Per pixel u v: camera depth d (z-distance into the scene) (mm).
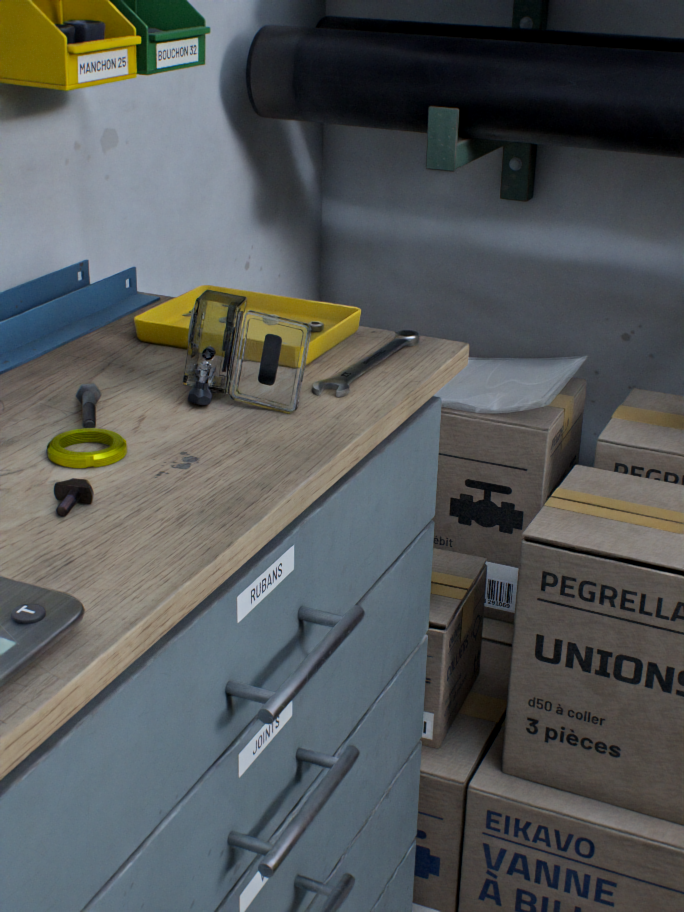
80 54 1029
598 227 1765
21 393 1038
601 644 1300
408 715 1270
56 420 986
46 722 645
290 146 1791
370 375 1098
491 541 1669
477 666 1570
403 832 1328
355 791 1160
